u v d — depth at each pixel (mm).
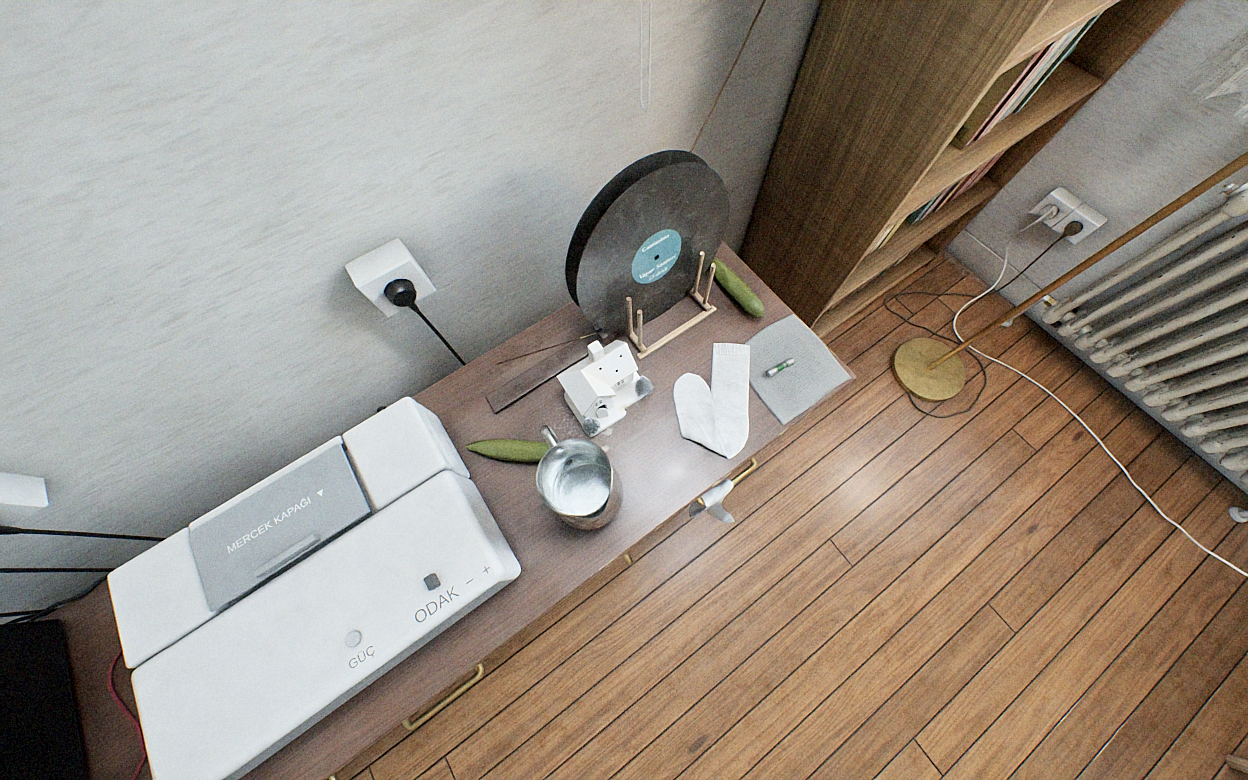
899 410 1495
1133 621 1244
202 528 586
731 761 1147
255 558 570
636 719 1186
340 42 416
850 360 1569
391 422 642
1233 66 905
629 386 765
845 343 1595
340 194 522
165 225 445
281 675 525
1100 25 1001
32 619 656
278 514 591
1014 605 1267
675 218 659
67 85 340
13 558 646
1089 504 1365
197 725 508
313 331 649
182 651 537
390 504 603
